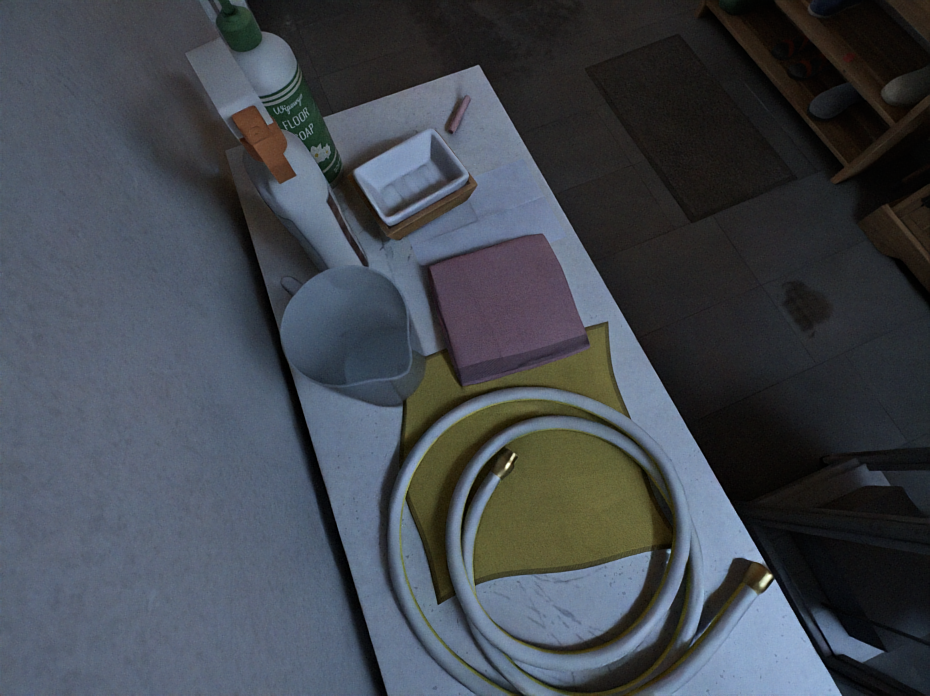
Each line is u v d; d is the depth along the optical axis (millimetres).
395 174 508
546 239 492
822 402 1275
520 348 447
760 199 1495
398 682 375
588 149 1575
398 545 397
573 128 1606
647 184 1523
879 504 955
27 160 244
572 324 455
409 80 1694
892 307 1363
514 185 531
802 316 1358
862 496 1000
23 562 161
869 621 746
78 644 168
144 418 253
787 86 1558
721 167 1531
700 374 1308
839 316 1357
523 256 482
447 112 570
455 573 373
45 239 234
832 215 1470
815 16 1418
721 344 1336
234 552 284
